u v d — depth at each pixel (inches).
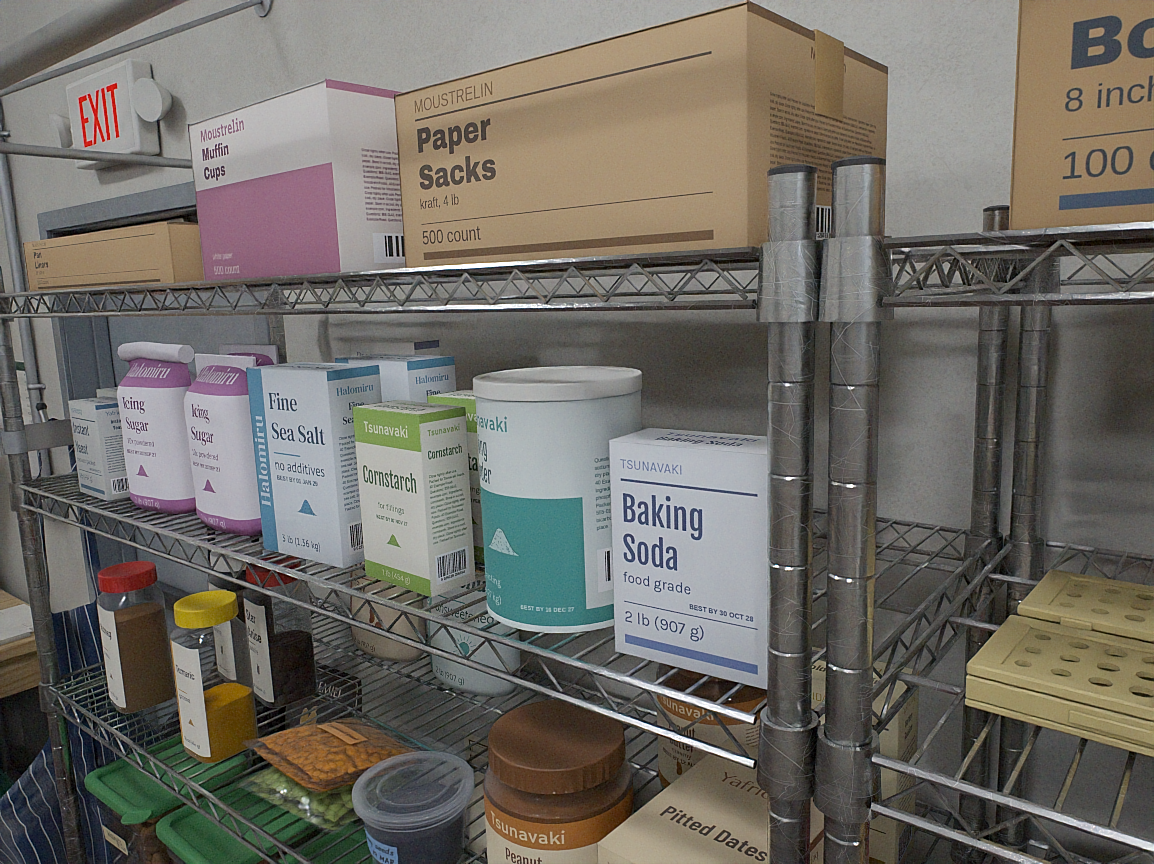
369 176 30.97
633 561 22.53
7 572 115.23
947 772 37.81
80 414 43.92
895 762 17.61
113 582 45.43
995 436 31.46
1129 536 32.05
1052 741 34.86
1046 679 18.32
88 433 43.56
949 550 36.30
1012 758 32.72
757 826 25.62
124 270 40.33
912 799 32.80
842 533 17.48
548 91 24.44
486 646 46.21
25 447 48.27
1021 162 16.11
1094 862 32.13
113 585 45.46
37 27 84.17
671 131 22.10
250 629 46.49
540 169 25.02
